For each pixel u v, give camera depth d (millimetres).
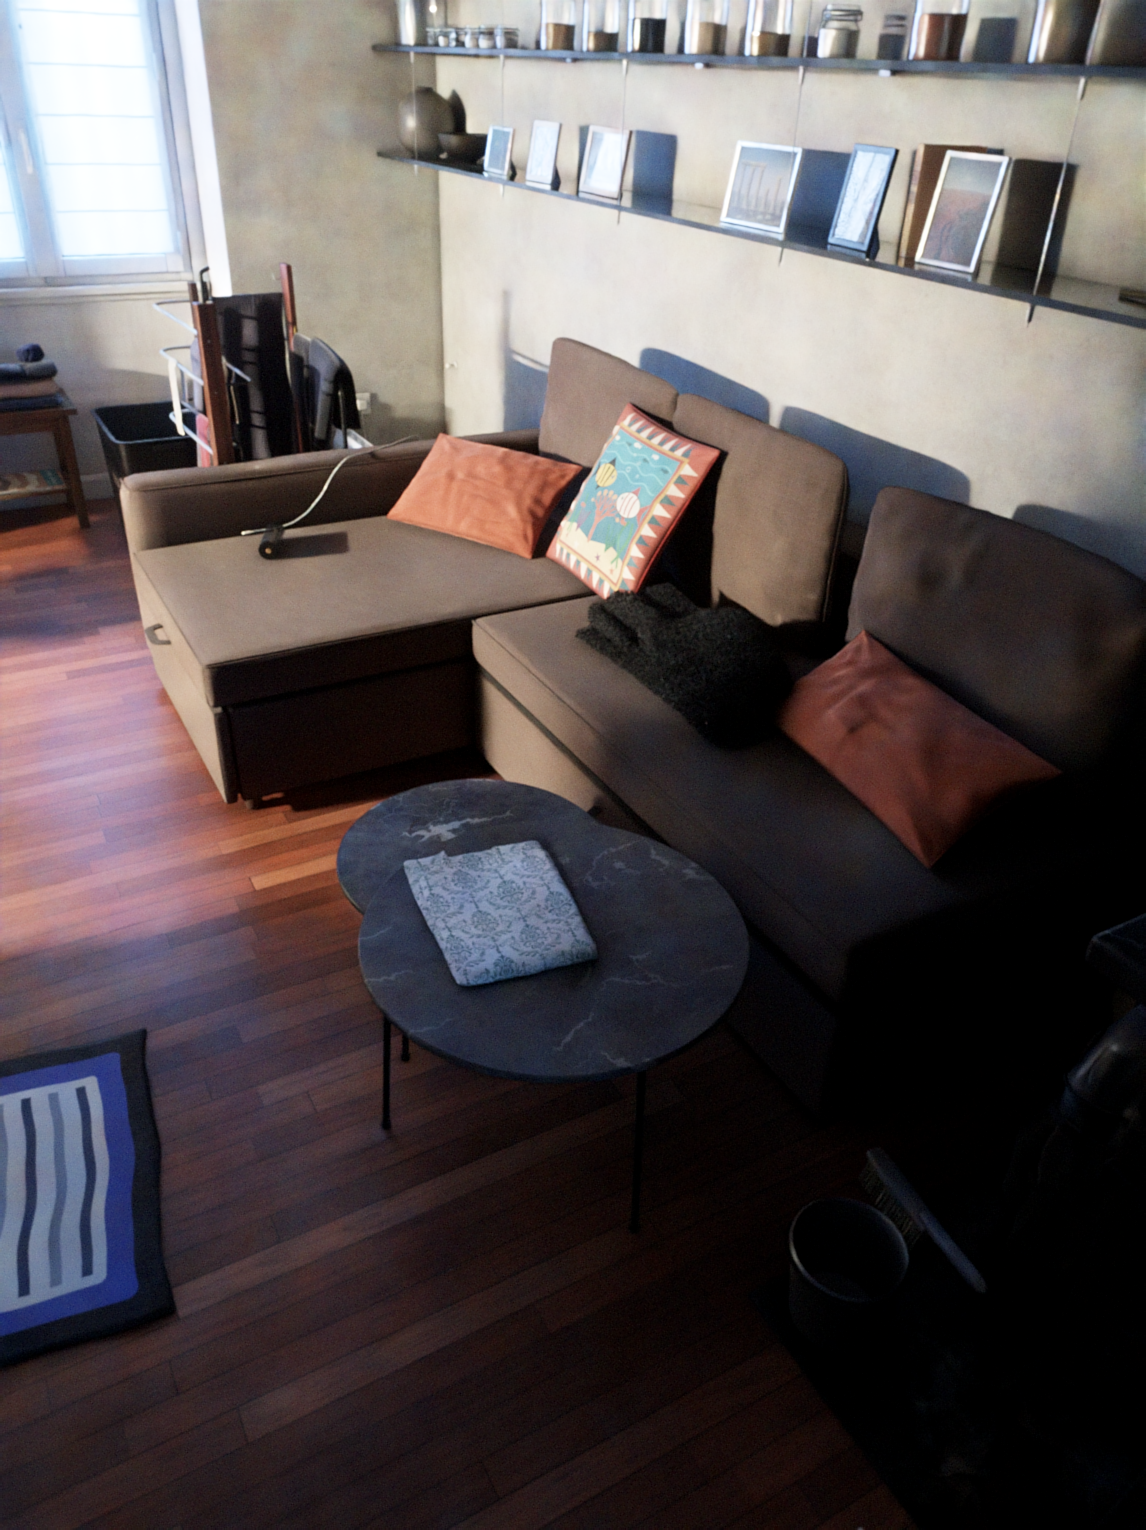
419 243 4484
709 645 2382
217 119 3949
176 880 2529
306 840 2675
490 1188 1869
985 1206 1868
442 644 2762
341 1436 1527
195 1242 1766
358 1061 2094
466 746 2955
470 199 4218
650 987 1709
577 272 3687
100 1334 1629
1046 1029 2229
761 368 3003
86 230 4127
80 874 2535
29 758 2937
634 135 3252
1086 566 1918
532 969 1713
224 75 3898
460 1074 2076
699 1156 1939
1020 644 2022
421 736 2865
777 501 2518
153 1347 1622
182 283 4379
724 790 2133
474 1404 1570
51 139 3952
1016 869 1948
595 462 3163
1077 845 2015
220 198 4069
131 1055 2073
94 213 4122
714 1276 1748
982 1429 1560
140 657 3442
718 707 2230
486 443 3434
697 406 2759
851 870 1927
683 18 2954
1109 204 2062
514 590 2892
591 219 3545
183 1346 1625
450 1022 1632
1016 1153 1757
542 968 1718
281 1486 1472
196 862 2588
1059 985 2140
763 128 2791
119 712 3155
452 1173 1892
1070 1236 1696
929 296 2465
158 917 2420
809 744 2184
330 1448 1514
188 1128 1951
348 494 3272
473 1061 1570
